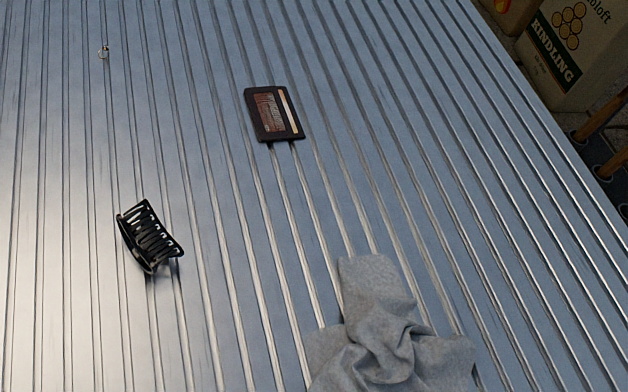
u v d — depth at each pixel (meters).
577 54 1.801
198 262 0.749
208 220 0.781
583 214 0.812
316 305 0.713
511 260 0.755
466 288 0.726
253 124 0.903
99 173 0.824
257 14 1.088
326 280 0.727
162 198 0.814
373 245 0.772
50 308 0.684
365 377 0.635
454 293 0.720
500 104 0.959
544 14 1.967
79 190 0.802
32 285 0.702
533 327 0.693
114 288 0.706
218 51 1.013
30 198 0.788
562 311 0.705
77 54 0.988
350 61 1.013
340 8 1.115
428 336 0.660
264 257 0.746
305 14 1.096
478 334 0.683
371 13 1.113
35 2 1.076
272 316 0.691
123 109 0.909
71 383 0.635
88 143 0.874
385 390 0.632
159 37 1.029
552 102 1.906
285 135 0.882
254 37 1.043
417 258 0.753
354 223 0.787
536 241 0.778
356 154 0.871
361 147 0.881
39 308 0.694
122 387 0.625
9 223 0.760
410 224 0.802
